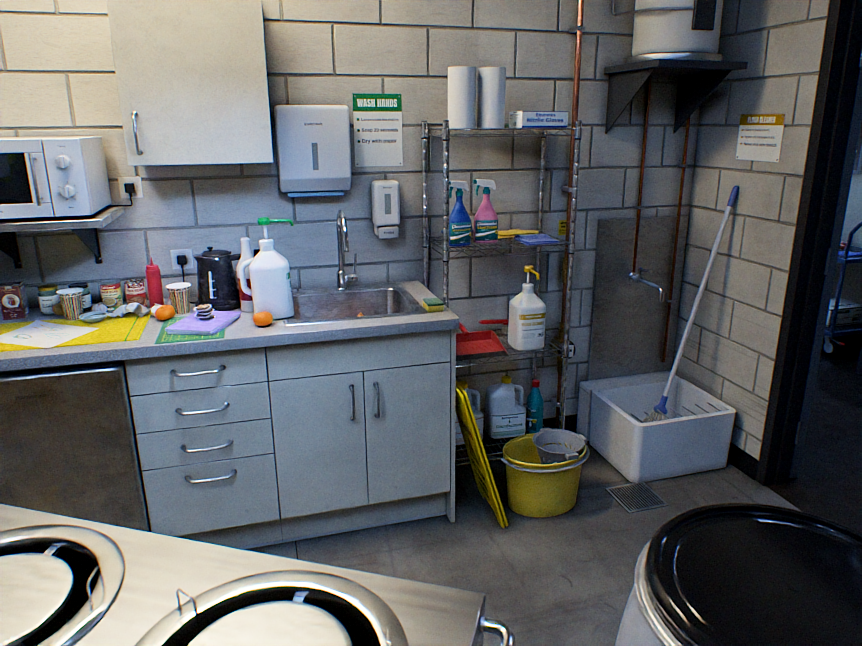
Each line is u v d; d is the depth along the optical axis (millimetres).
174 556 1092
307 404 2325
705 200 3134
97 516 2176
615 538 2543
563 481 2645
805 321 2684
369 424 2418
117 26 2083
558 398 3261
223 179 2586
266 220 2280
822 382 4066
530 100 2861
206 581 1032
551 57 2834
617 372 3393
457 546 2499
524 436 2836
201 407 2216
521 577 2326
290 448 2353
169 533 2310
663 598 897
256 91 2257
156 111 2185
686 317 3353
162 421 2191
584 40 2856
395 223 2745
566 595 2236
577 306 3225
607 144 3027
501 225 2987
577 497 2825
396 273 2906
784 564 975
